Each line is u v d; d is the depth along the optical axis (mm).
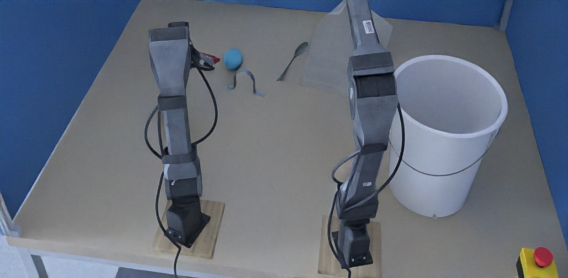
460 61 1391
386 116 1019
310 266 1288
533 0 1712
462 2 1967
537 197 1444
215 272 1304
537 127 1591
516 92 1746
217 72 1798
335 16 1474
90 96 1706
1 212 1286
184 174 1236
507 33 1955
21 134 1376
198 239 1320
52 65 1497
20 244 1348
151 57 1127
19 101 1355
